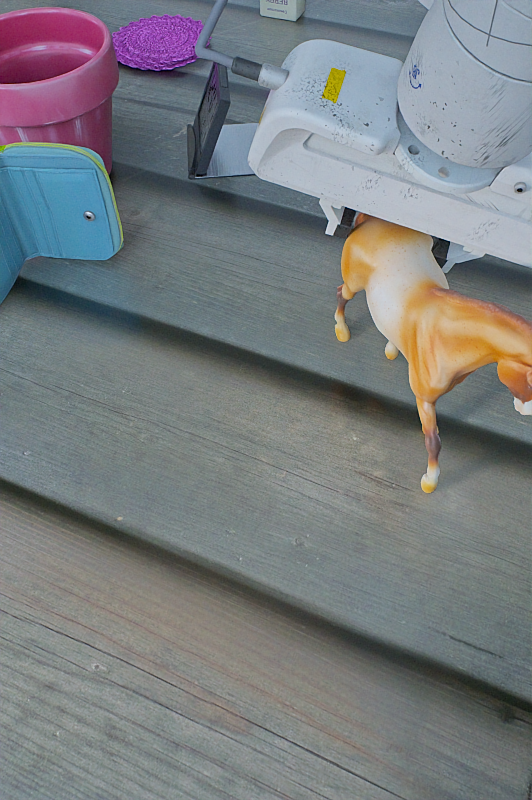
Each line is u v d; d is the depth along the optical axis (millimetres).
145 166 701
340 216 444
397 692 390
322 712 384
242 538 449
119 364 542
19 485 477
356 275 455
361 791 361
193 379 531
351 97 348
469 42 276
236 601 424
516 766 366
